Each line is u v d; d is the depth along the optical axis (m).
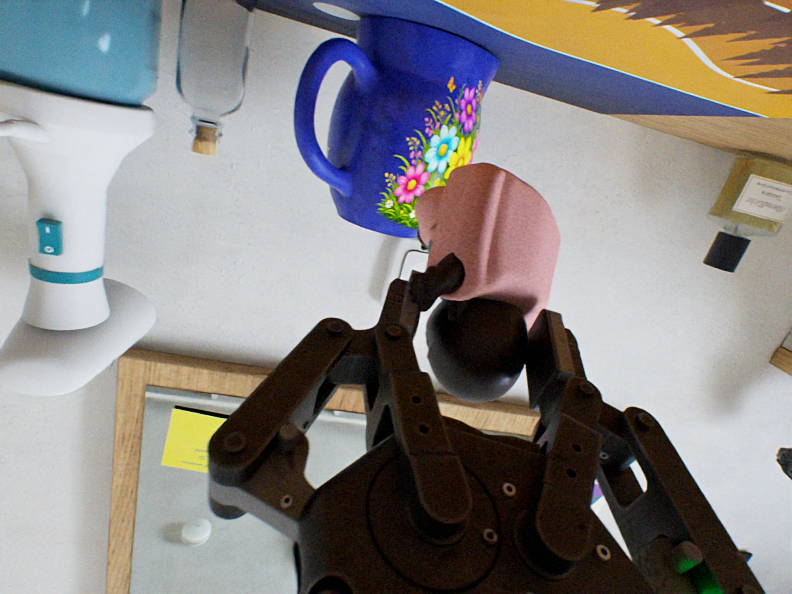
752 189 0.392
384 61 0.257
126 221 0.400
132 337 0.356
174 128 0.376
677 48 0.174
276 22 0.357
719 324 0.521
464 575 0.093
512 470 0.116
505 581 0.094
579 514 0.101
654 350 0.523
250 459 0.101
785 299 0.518
